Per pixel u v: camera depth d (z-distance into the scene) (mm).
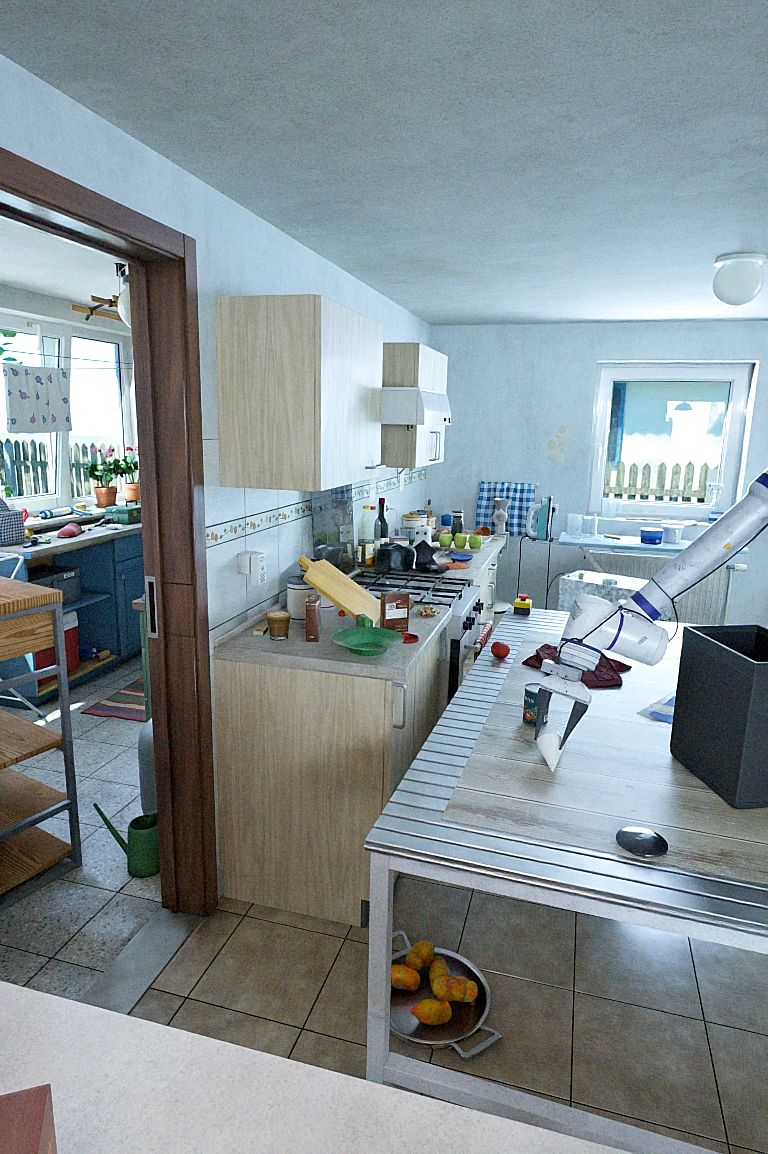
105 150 1485
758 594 4291
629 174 1726
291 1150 605
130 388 5021
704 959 2060
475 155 1627
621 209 2006
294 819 2142
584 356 4291
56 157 1356
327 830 2118
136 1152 600
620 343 4221
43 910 2200
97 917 2175
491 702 2034
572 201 1945
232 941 2088
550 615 2971
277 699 2074
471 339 4454
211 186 1888
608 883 1238
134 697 3863
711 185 1791
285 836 2164
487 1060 1717
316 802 2108
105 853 2493
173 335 1816
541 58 1189
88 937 2091
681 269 2748
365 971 1986
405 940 2028
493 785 1561
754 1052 1756
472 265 2762
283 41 1154
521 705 2009
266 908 2232
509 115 1412
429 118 1434
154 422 1876
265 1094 654
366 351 2274
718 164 1648
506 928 2168
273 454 1995
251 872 2228
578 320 4143
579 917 2224
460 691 2113
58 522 4117
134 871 2364
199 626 1988
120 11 1079
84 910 2204
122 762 3149
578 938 2133
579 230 2232
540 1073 1686
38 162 1314
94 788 2925
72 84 1322
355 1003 1876
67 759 2320
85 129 1424
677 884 1239
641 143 1536
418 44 1154
